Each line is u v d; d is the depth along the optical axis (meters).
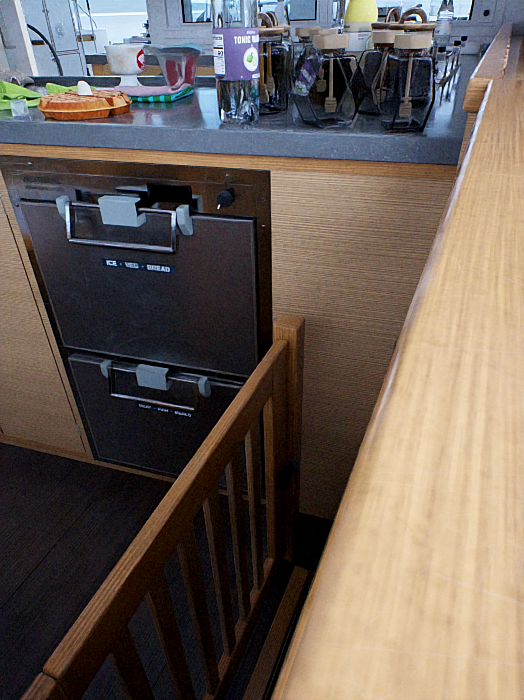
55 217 0.892
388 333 0.840
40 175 0.863
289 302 0.863
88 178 0.838
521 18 1.957
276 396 0.789
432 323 0.125
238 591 0.866
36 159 0.847
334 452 1.040
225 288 0.872
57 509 1.291
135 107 0.997
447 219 0.187
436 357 0.113
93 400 1.160
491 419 0.096
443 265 0.153
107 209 0.815
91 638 0.424
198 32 2.468
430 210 0.706
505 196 0.206
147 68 2.047
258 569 0.933
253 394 0.683
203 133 0.727
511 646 0.062
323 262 0.801
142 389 1.088
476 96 0.538
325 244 0.782
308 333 0.888
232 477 0.689
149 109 0.972
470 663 0.061
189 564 0.606
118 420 1.176
